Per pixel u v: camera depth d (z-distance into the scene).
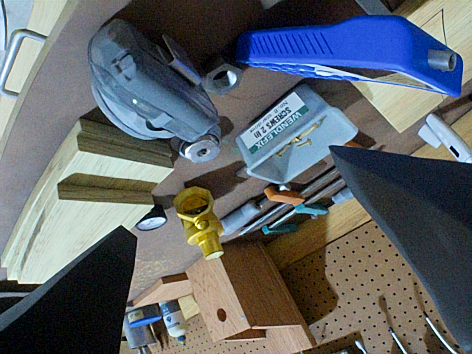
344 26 0.145
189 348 0.931
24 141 0.234
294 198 0.522
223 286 0.628
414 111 0.412
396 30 0.122
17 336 0.066
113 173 0.260
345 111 0.380
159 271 0.669
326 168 0.515
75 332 0.080
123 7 0.175
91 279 0.094
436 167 0.052
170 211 0.439
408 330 0.544
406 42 0.122
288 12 0.225
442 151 0.572
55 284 0.081
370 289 0.619
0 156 0.244
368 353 0.586
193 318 0.940
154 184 0.297
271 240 0.799
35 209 0.278
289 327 0.658
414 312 0.547
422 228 0.051
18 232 0.309
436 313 0.517
